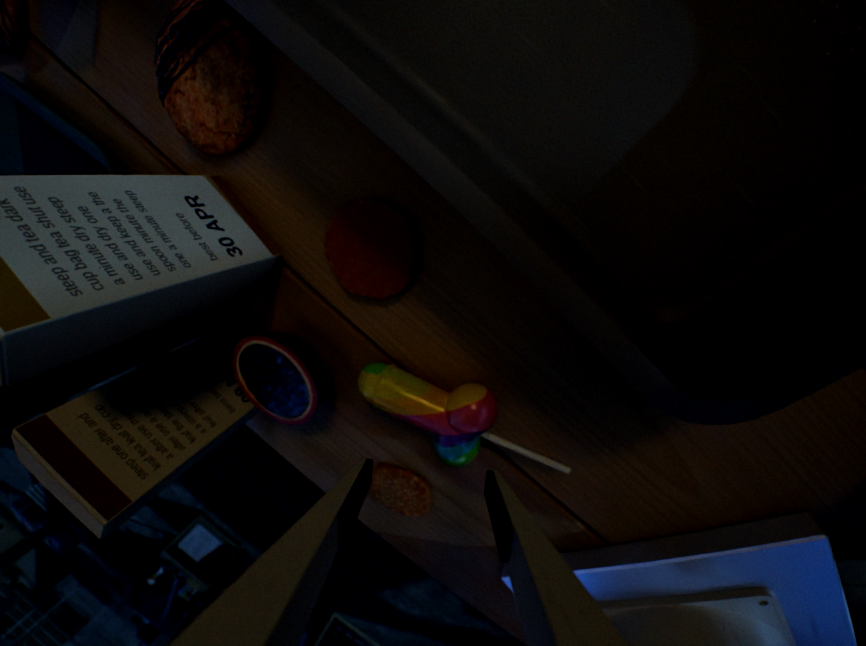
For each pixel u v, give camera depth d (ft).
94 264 0.351
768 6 0.281
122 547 15.195
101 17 0.525
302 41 0.288
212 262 0.482
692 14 0.304
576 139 0.390
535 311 0.511
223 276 0.507
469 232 0.492
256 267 0.574
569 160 0.402
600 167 0.394
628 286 0.438
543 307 0.504
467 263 0.513
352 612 8.299
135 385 0.544
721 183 0.358
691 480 0.543
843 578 0.523
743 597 0.524
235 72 0.457
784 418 0.451
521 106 0.393
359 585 7.359
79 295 0.326
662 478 0.560
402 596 6.941
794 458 0.469
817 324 0.281
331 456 0.836
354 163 0.502
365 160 0.494
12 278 0.285
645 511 0.602
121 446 0.482
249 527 8.041
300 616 0.173
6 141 0.713
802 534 0.466
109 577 21.950
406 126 0.294
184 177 0.516
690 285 0.415
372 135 0.475
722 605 0.547
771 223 0.357
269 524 7.517
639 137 0.367
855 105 0.288
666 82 0.337
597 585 0.649
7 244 0.293
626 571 0.606
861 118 0.291
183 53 0.463
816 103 0.299
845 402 0.413
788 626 0.519
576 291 0.308
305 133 0.505
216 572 8.512
